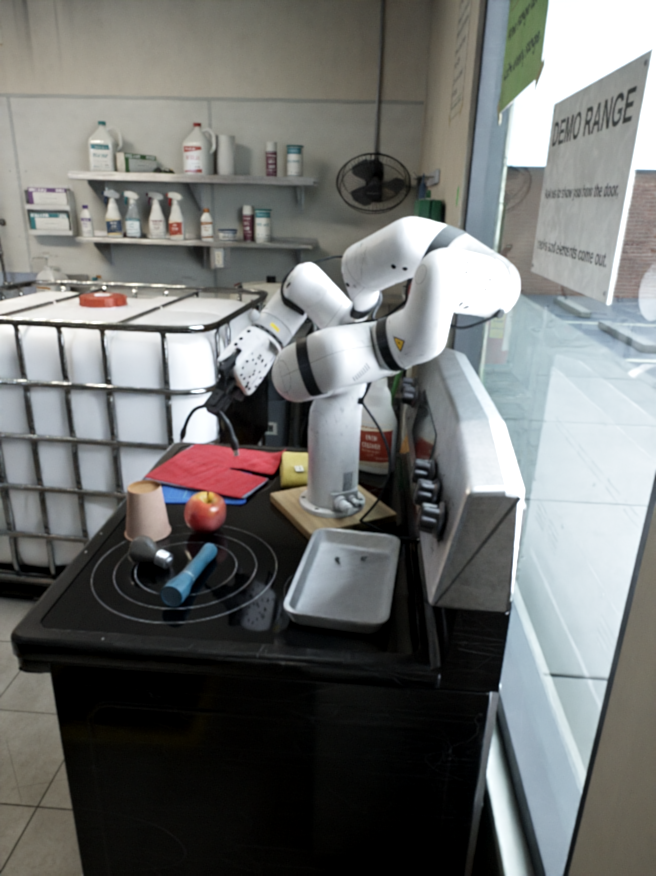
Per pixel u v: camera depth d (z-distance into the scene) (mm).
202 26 3511
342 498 1141
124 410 2297
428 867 932
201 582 980
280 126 3656
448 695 818
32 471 2439
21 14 3555
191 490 1277
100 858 978
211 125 3678
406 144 3640
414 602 947
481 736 838
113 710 870
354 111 3600
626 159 754
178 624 882
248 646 840
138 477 2386
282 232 3862
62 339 2212
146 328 2137
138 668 842
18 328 2219
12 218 3952
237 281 3987
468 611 774
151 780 911
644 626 530
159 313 2556
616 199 779
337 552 1067
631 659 552
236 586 973
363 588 969
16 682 2197
